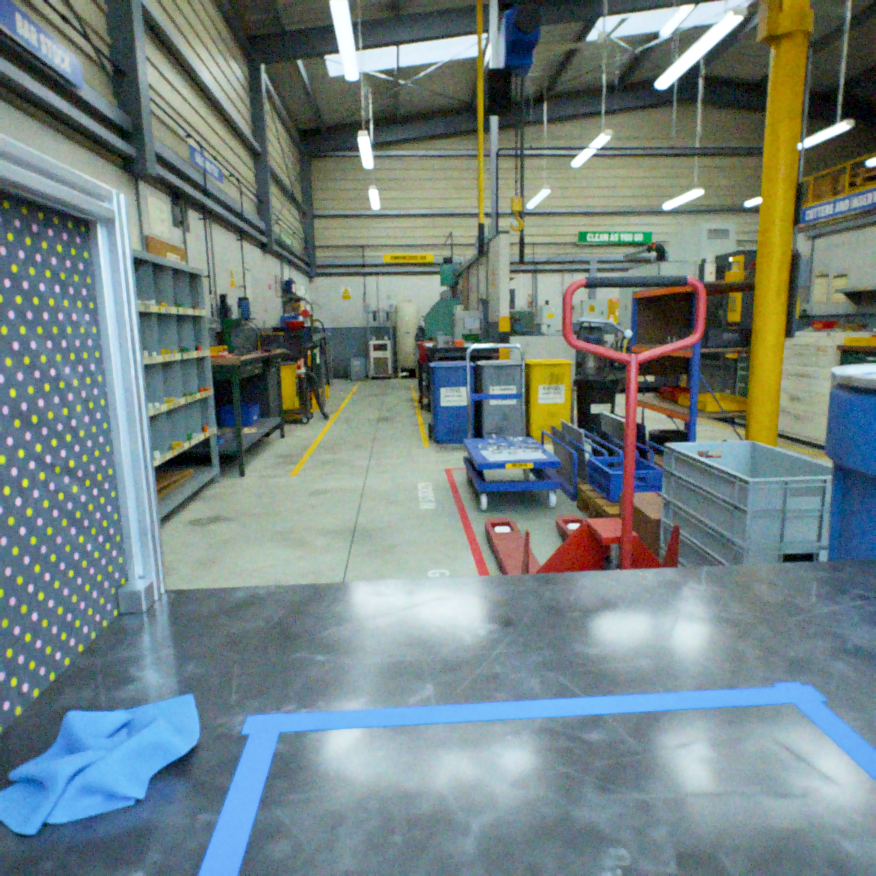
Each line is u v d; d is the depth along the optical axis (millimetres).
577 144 13575
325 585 973
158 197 5100
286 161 11445
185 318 4129
